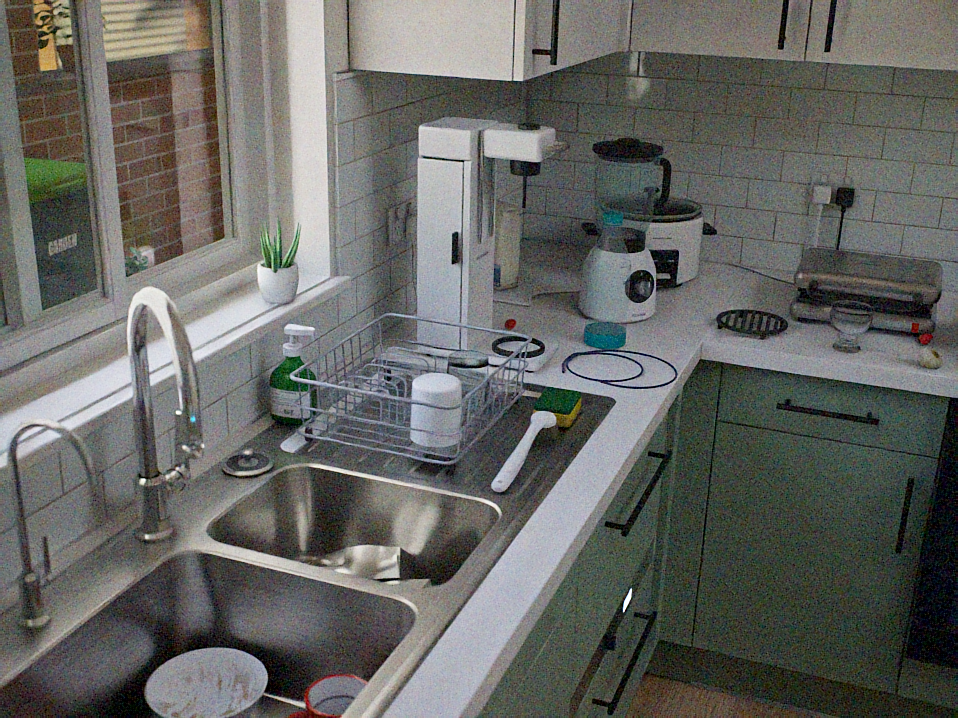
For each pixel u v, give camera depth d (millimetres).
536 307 2507
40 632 1311
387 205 2244
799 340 2345
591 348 2267
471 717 1233
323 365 2095
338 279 2082
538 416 1855
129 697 1431
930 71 2559
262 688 1427
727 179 2806
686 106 2784
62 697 1314
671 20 2416
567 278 2724
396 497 1700
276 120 2018
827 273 2398
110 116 1635
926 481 2286
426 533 1697
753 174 2779
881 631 2429
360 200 2131
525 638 1392
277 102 2005
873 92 2617
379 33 1980
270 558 1478
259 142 2019
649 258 2406
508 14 1884
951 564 2280
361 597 1421
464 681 1250
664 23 2423
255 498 1665
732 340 2334
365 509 1726
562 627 1721
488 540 1536
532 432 1797
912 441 2269
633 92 2821
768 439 2380
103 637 1372
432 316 2158
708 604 2563
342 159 2040
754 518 2452
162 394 1641
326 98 1970
